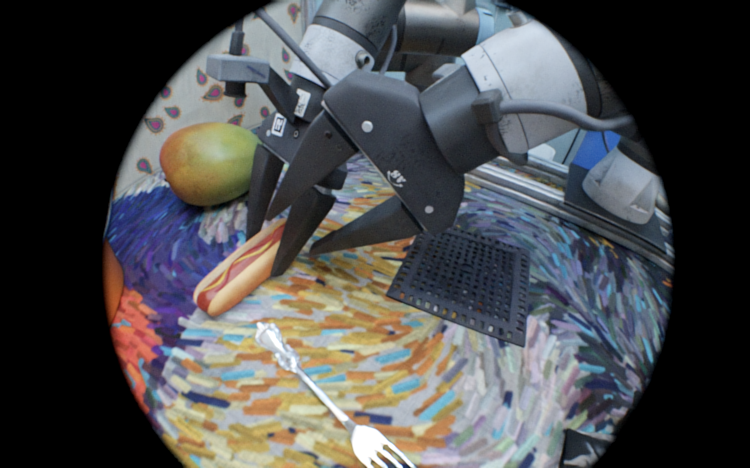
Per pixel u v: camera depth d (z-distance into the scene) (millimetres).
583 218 368
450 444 179
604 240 355
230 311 246
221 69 133
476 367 221
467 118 116
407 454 174
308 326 241
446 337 240
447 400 202
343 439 179
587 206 349
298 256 301
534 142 119
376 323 246
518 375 217
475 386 210
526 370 220
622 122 105
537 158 469
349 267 293
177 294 254
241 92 159
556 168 445
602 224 355
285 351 218
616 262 324
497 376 216
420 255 306
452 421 191
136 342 212
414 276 285
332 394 201
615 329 250
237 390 196
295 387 202
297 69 180
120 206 362
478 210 384
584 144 1112
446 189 158
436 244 322
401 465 169
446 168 147
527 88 98
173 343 217
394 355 226
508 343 238
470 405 199
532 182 396
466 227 354
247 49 467
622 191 321
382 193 402
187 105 428
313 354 222
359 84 119
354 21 162
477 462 171
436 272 290
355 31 167
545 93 97
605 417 188
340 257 303
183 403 183
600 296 281
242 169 319
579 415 192
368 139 140
